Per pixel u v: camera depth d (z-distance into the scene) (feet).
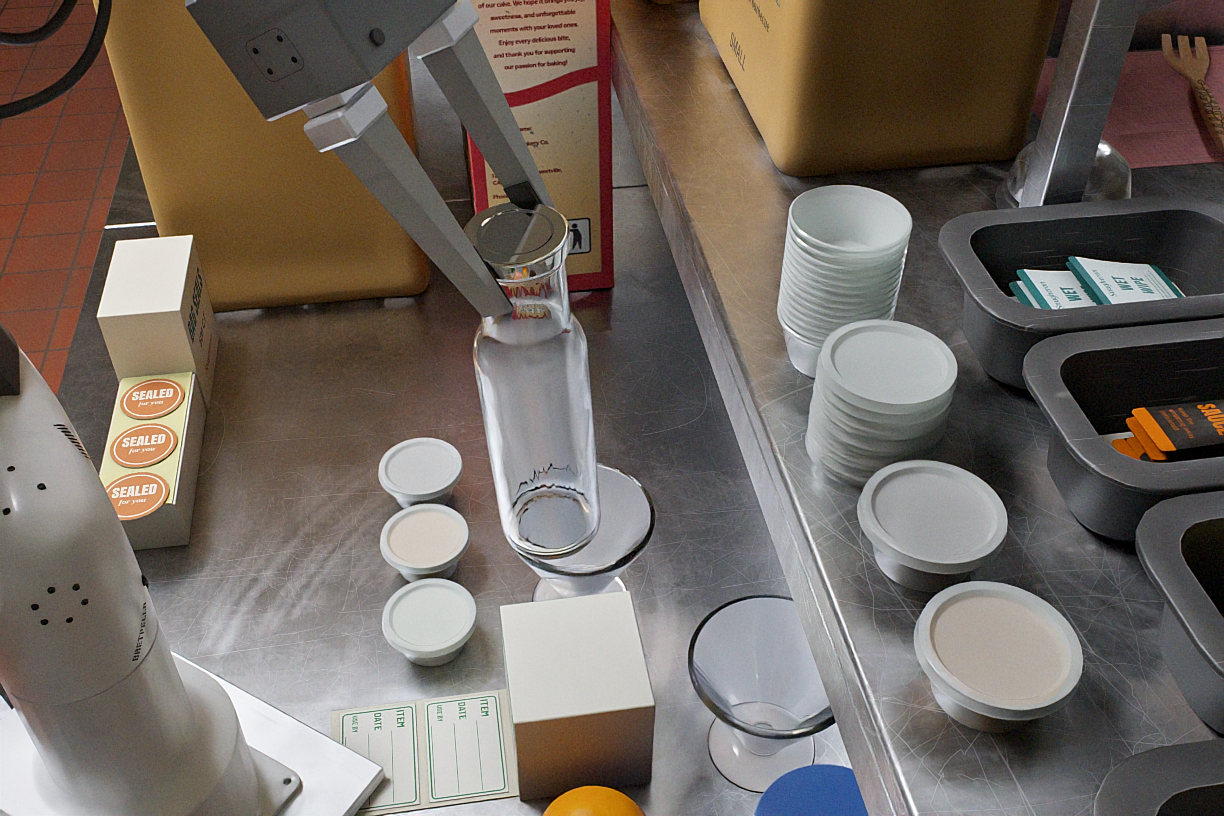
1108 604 1.780
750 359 2.203
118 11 3.120
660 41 3.203
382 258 3.741
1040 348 1.888
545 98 3.407
